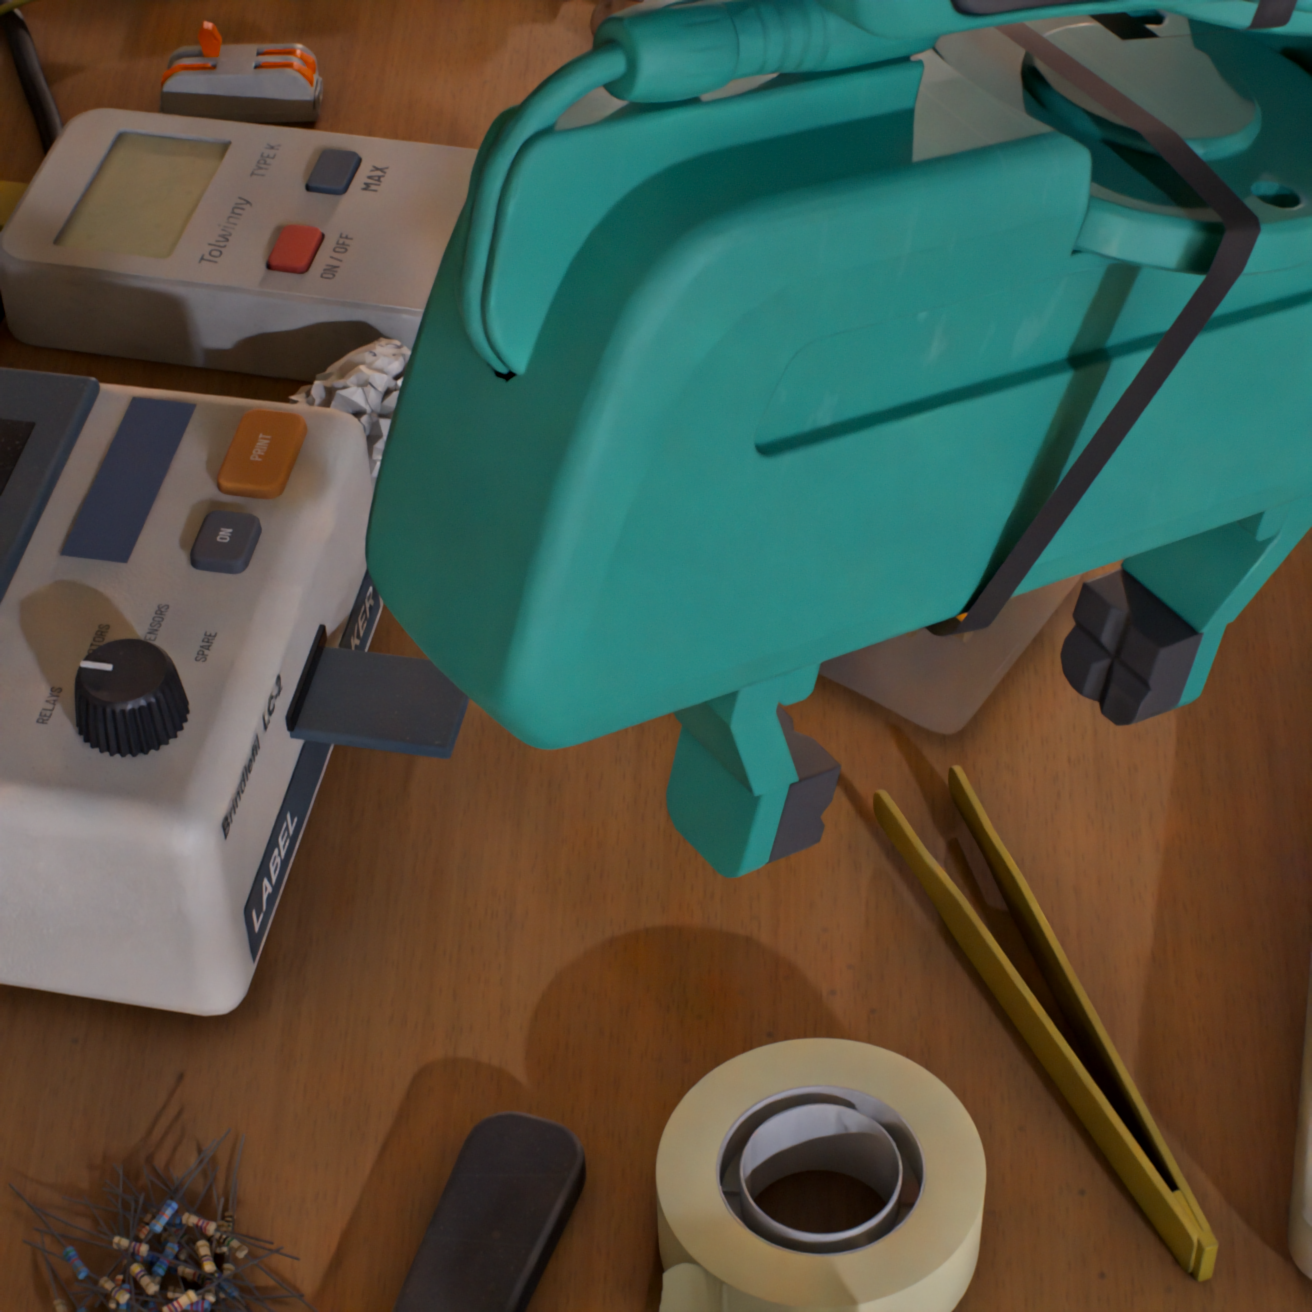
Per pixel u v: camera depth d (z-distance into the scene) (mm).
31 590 580
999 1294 539
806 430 382
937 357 389
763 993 586
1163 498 435
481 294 354
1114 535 432
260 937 581
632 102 352
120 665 550
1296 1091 567
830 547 394
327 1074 575
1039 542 415
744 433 370
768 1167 552
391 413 665
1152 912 597
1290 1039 575
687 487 370
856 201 360
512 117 344
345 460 607
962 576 416
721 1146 539
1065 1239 547
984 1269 543
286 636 577
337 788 623
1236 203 384
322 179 715
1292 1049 573
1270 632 646
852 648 412
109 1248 545
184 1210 555
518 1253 537
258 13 807
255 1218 554
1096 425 414
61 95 785
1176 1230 538
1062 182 379
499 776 624
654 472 364
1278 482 451
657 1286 542
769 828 441
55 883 556
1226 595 481
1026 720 631
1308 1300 536
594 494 361
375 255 699
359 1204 556
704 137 357
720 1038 579
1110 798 616
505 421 366
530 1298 538
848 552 397
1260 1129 561
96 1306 536
